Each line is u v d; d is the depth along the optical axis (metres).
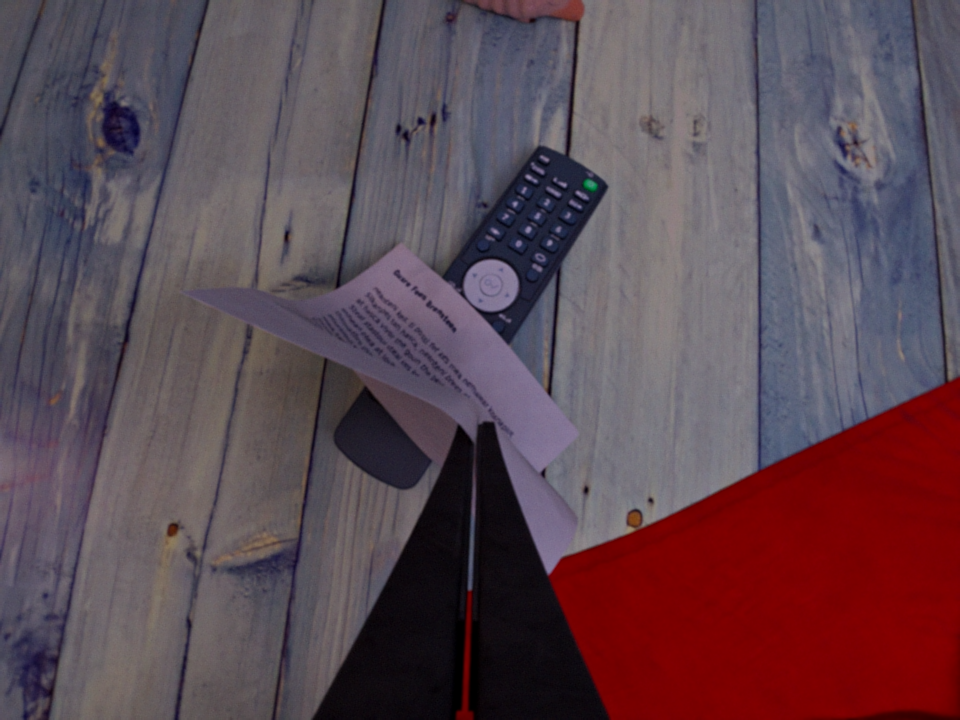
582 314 0.342
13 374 0.332
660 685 0.301
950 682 0.302
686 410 0.331
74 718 0.296
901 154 0.365
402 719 0.080
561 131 0.366
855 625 0.307
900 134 0.368
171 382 0.332
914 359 0.338
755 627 0.307
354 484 0.322
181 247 0.349
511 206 0.331
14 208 0.353
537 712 0.082
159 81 0.372
